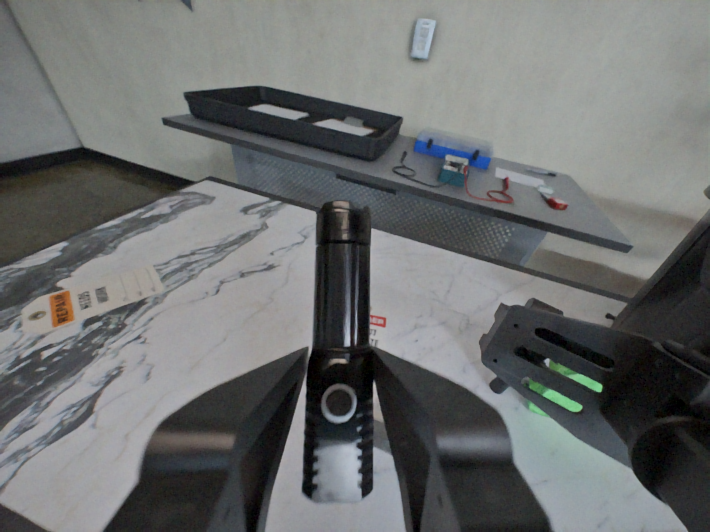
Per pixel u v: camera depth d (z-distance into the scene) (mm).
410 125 1251
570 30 918
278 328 380
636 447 106
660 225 1164
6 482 226
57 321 339
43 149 1896
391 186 784
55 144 1945
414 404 76
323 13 1111
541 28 937
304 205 671
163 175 1989
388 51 1114
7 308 344
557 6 896
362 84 1216
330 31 1139
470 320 447
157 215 546
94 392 285
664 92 932
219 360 332
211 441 58
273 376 91
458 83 1101
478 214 883
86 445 251
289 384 102
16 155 1787
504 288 527
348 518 238
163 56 1448
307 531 228
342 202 127
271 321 387
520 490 57
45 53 1691
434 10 997
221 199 632
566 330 139
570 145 1101
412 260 555
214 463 57
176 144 1779
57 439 251
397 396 92
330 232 125
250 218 587
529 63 998
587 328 135
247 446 66
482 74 1060
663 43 870
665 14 836
